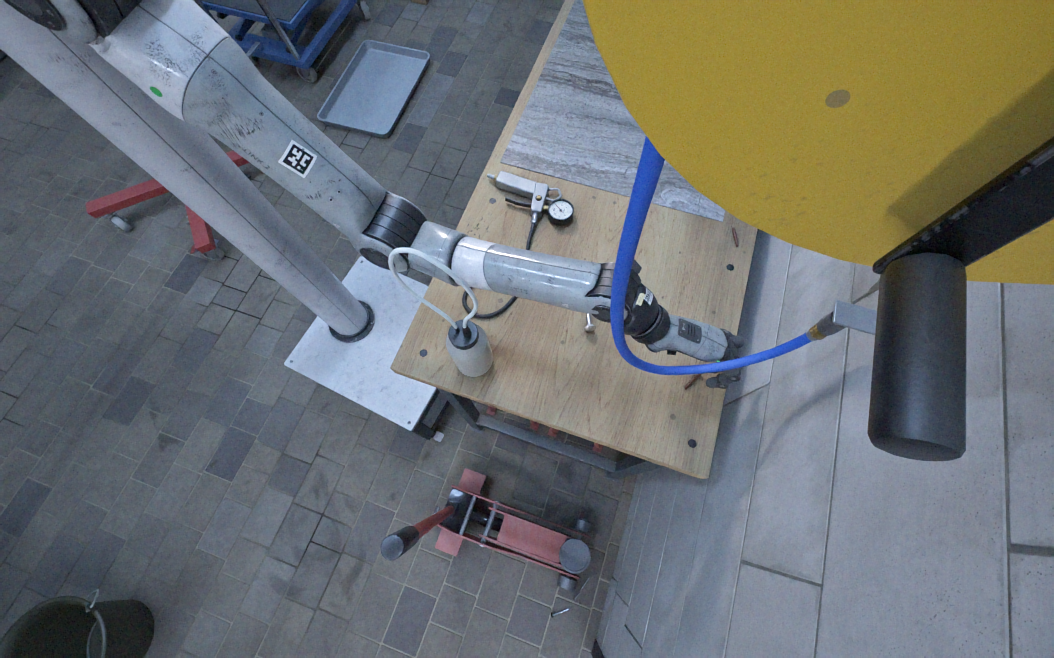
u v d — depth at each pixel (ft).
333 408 5.530
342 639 4.661
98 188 6.827
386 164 6.881
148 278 6.239
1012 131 0.511
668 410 2.621
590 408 2.634
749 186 0.709
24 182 6.895
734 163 0.679
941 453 0.469
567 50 3.695
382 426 5.440
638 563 3.936
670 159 0.714
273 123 1.720
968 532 1.088
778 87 0.554
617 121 3.411
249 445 5.390
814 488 1.757
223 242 6.430
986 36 0.442
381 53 7.737
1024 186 0.435
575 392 2.670
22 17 1.651
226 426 5.478
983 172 0.564
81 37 1.385
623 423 2.599
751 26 0.503
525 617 4.694
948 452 0.464
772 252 3.079
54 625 4.362
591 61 3.645
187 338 5.911
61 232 6.551
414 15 8.090
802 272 2.500
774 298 2.779
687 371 2.207
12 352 5.880
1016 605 0.932
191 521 5.093
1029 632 0.895
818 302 2.205
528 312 2.862
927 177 0.595
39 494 5.230
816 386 1.979
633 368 2.716
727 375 2.367
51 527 5.098
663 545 3.397
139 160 2.304
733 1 0.487
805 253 2.540
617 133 3.369
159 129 2.202
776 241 3.068
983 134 0.524
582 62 3.642
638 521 4.422
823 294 2.180
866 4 0.451
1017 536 0.975
